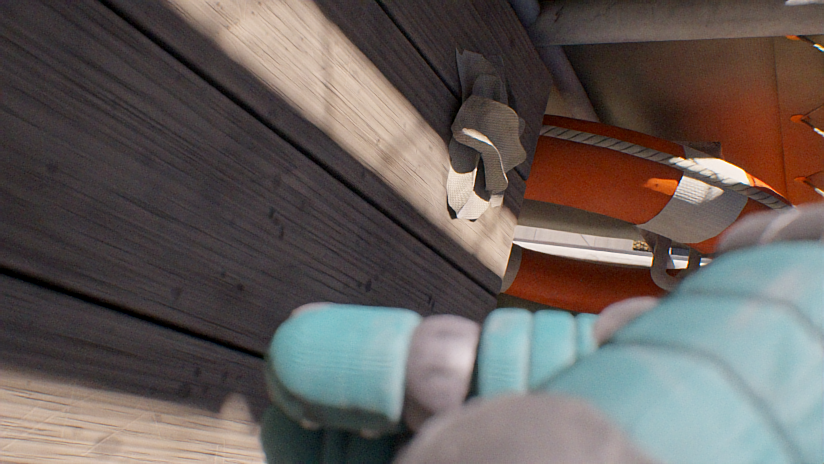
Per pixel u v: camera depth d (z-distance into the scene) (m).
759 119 0.727
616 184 0.637
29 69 0.238
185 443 0.313
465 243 0.519
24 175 0.241
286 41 0.341
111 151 0.268
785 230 0.056
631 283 1.040
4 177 0.235
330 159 0.378
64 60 0.249
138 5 0.271
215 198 0.313
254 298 0.340
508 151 0.523
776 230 0.057
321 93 0.366
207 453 0.324
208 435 0.324
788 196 0.857
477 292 0.544
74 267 0.260
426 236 0.471
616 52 0.679
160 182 0.288
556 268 1.100
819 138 0.714
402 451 0.088
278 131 0.347
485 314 0.560
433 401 0.076
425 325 0.081
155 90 0.281
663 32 0.564
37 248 0.247
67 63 0.250
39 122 0.243
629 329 0.050
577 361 0.050
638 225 0.689
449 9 0.467
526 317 0.080
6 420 0.244
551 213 1.202
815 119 0.684
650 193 0.636
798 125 0.702
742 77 0.665
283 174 0.349
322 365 0.079
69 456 0.265
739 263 0.052
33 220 0.245
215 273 0.318
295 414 0.082
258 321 0.344
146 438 0.295
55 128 0.248
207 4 0.299
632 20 0.569
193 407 0.315
